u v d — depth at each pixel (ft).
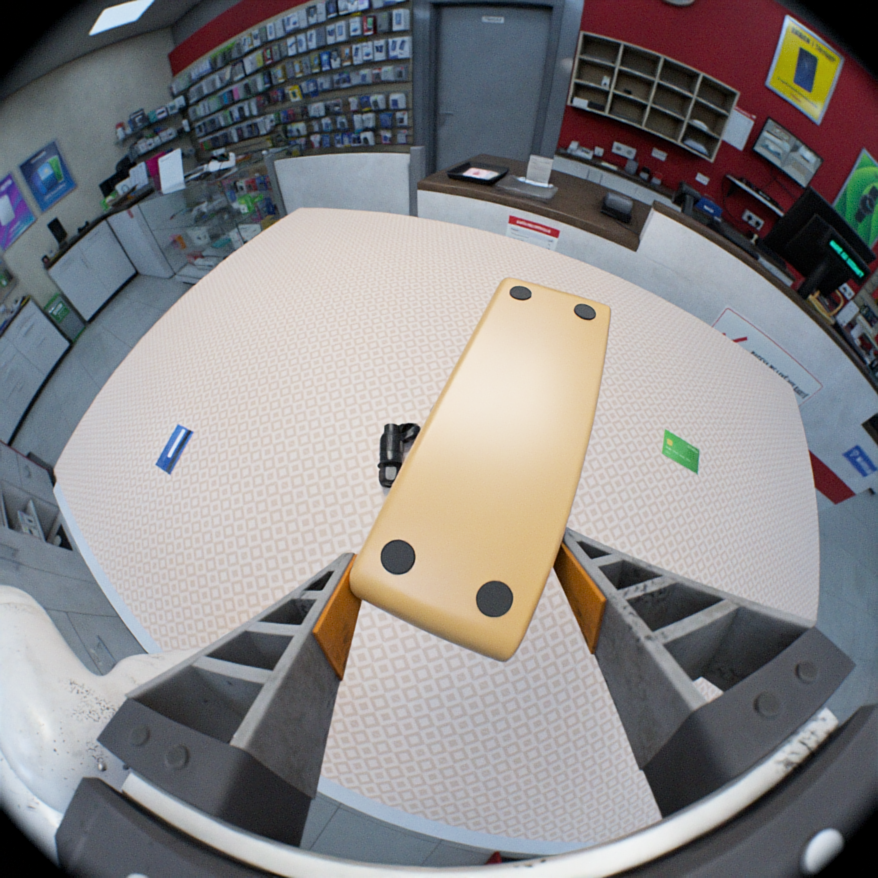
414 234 2.277
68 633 1.490
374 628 1.032
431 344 1.662
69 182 3.070
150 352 1.688
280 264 2.100
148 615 0.927
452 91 4.712
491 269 2.036
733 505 1.255
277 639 0.174
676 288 2.190
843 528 3.658
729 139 2.620
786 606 0.942
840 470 2.044
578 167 4.743
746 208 3.634
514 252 2.180
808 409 2.005
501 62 3.640
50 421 4.617
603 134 4.249
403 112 5.163
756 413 1.566
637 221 2.367
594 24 1.892
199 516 1.183
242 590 1.055
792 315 1.544
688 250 1.837
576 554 0.234
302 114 5.540
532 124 4.931
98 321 6.622
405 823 0.621
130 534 1.096
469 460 0.276
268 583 1.080
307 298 1.863
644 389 1.582
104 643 1.949
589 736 0.804
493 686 0.935
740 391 1.650
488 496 0.260
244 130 6.193
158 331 1.796
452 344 1.666
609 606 0.168
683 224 1.680
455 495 0.263
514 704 0.897
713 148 2.843
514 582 0.228
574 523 1.233
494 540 0.244
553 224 2.330
